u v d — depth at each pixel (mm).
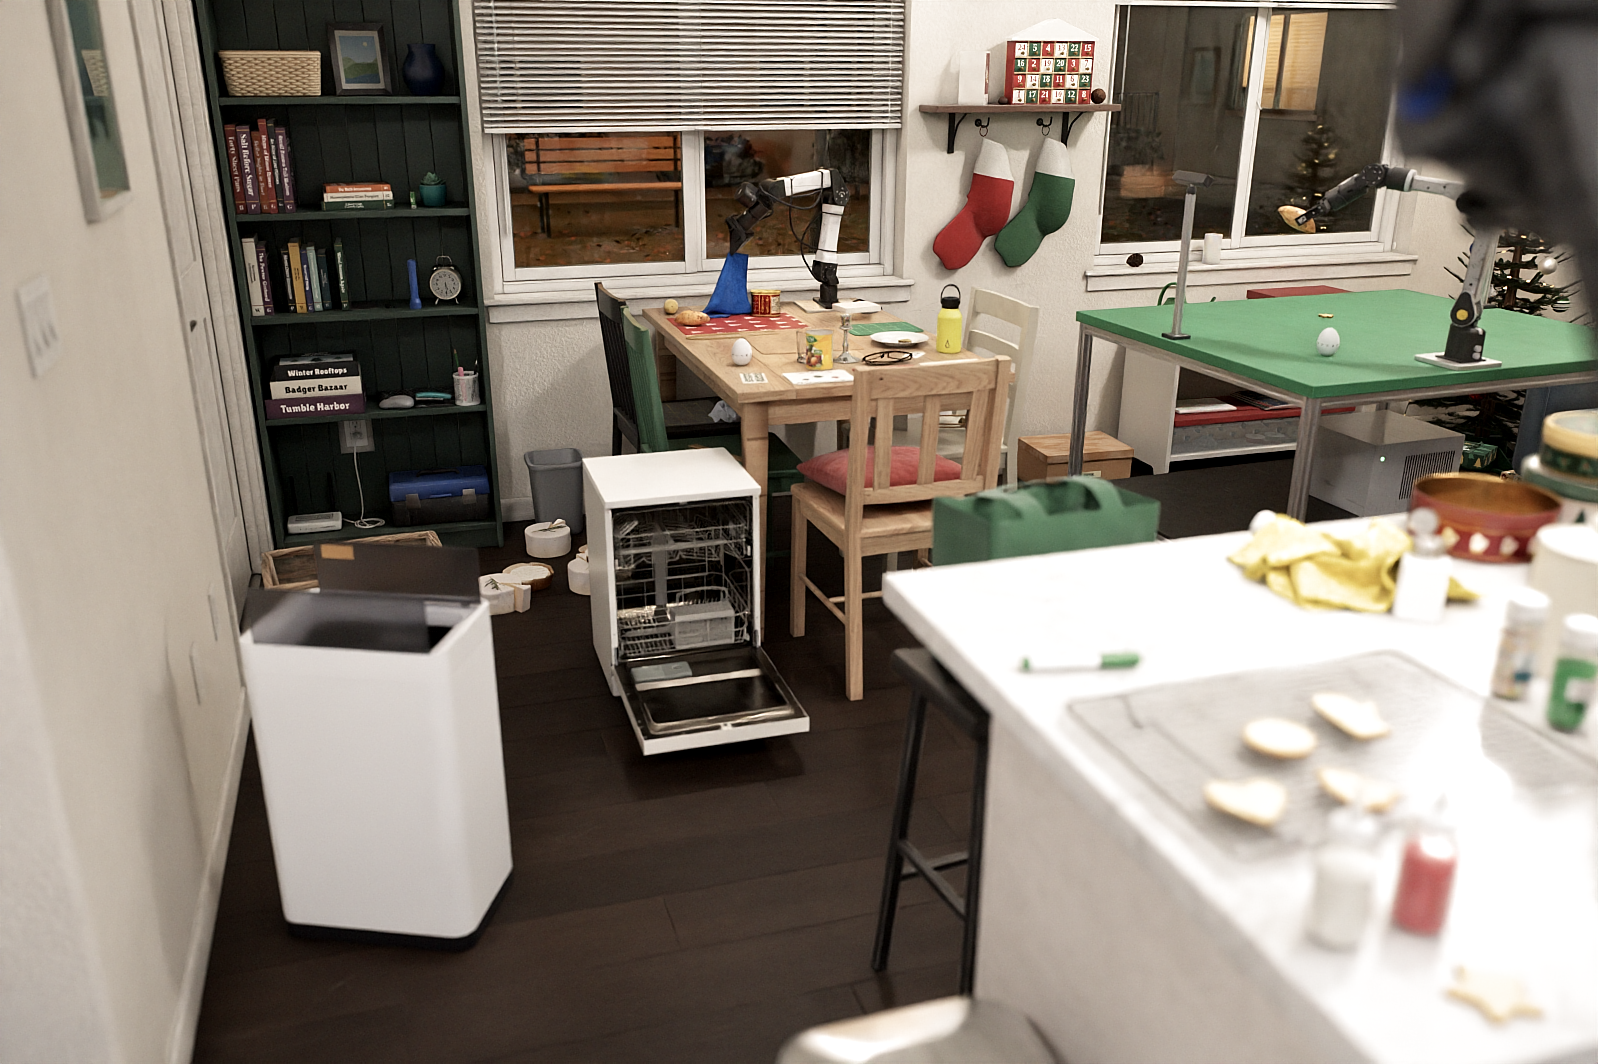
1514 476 4931
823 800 2897
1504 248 5597
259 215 3848
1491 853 1110
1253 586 1679
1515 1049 889
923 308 4878
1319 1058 971
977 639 1523
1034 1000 1447
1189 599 1638
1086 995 1325
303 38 3940
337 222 4143
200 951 2315
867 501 3203
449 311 4105
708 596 3689
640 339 3533
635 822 2812
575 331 4514
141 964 1930
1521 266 4934
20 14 1828
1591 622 1292
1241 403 5223
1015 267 4934
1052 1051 1416
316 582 3486
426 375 4388
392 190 4160
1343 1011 924
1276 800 1145
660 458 3463
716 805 2877
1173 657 1474
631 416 4242
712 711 3099
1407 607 1574
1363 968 969
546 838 2753
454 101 3903
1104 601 1631
